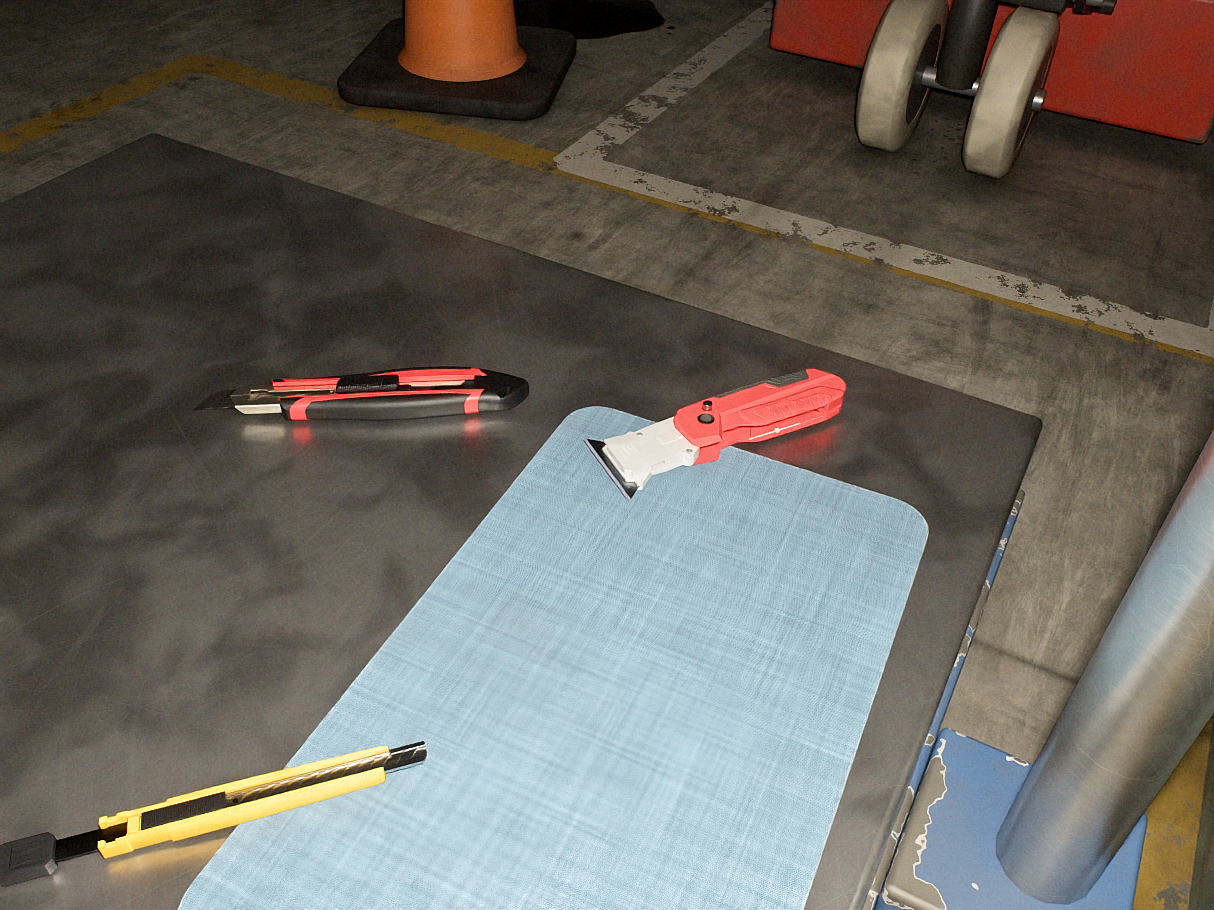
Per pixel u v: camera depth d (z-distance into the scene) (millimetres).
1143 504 810
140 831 440
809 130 1302
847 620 548
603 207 1137
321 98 1326
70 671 513
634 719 498
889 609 555
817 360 727
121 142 1215
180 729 490
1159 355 962
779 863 446
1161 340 980
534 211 1125
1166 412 898
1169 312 1017
